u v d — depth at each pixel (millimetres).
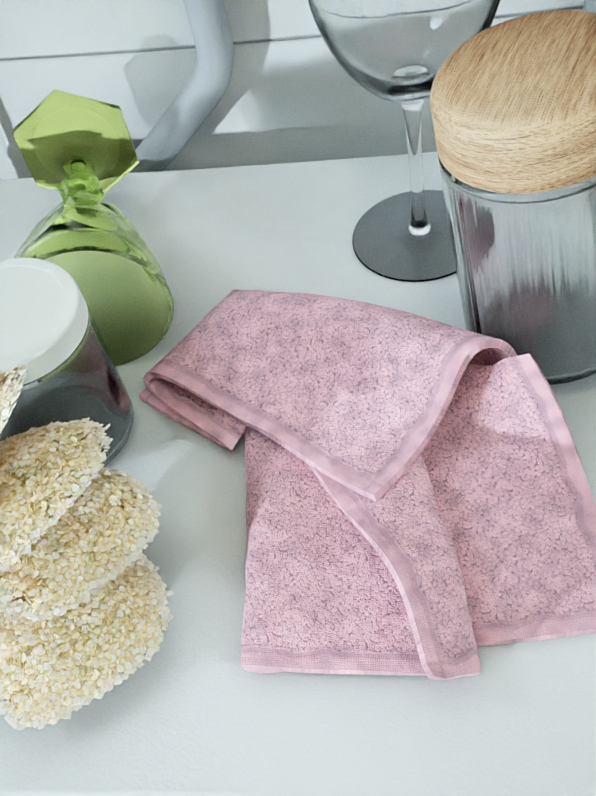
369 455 447
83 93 662
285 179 615
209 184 622
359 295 542
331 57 627
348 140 674
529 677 394
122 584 415
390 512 422
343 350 476
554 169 377
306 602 416
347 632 407
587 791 365
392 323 474
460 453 460
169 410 503
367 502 432
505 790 369
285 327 488
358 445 453
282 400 473
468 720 386
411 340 461
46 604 375
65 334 423
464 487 448
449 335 453
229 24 615
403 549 404
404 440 445
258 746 391
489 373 458
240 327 496
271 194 608
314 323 485
